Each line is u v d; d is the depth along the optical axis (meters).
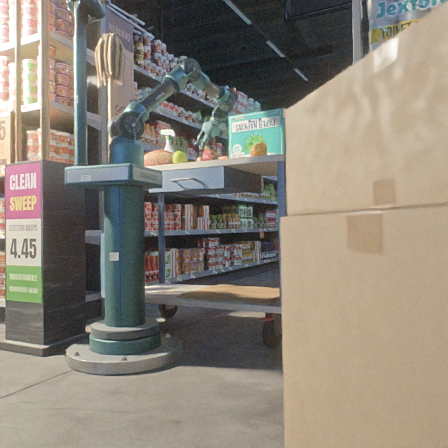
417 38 0.376
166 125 3.634
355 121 0.472
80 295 2.133
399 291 0.385
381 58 0.425
